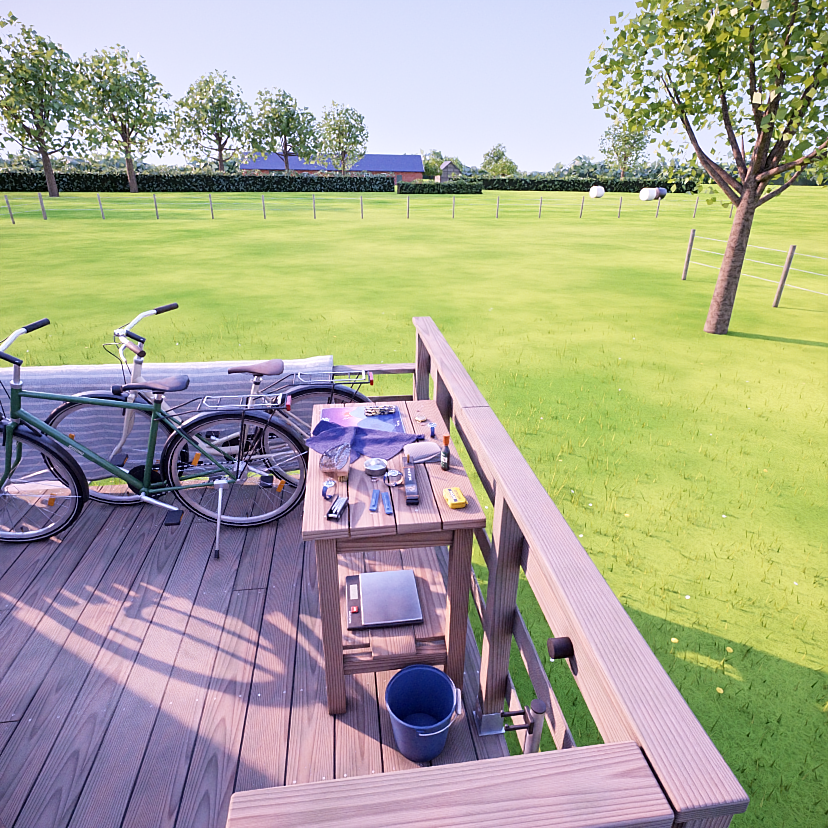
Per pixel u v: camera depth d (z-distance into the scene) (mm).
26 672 1987
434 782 681
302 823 636
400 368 3036
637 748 725
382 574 2085
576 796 668
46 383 2763
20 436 2372
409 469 1751
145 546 2662
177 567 2524
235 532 2775
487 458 1477
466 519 1544
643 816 648
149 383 2335
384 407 2230
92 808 1567
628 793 672
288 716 1840
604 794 671
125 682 1956
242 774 1661
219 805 1579
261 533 2770
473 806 656
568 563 1070
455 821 640
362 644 1815
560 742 1272
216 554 2561
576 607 961
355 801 659
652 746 728
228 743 1751
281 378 2908
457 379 2024
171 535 2745
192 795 1603
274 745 1747
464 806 656
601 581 1024
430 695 1822
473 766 700
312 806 653
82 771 1663
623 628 918
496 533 1494
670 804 671
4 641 2116
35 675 1976
